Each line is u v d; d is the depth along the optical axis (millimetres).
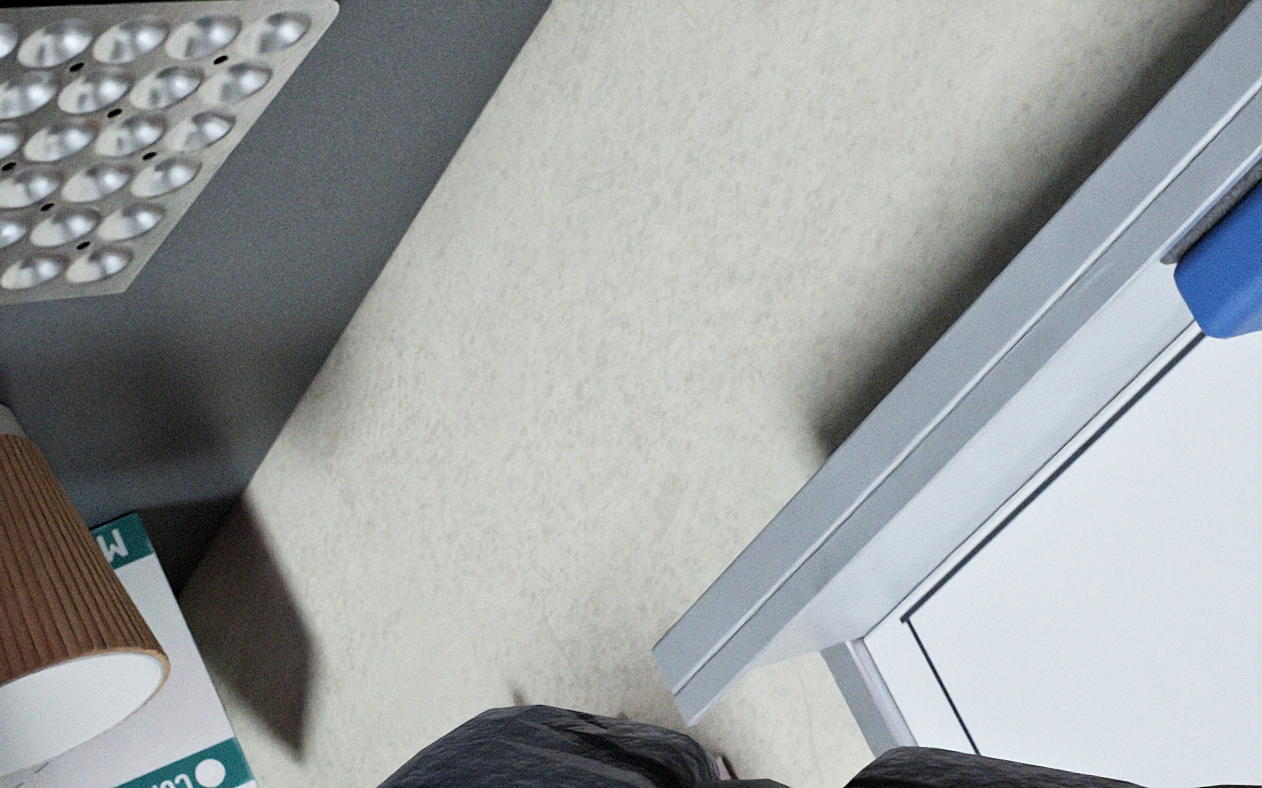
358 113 1009
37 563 1034
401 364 1138
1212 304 674
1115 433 796
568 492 1059
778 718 981
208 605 1324
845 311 908
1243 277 665
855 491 779
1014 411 766
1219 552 772
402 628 1180
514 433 1080
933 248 868
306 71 967
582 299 1026
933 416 746
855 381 911
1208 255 672
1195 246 678
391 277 1130
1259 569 762
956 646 870
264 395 1185
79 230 982
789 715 976
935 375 743
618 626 1050
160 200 985
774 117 917
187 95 932
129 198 974
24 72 876
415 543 1157
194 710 1198
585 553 1058
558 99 1013
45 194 948
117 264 1015
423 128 1040
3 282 988
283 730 1288
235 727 1328
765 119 921
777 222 927
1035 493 828
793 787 982
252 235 1055
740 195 940
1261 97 634
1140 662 806
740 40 923
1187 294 680
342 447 1190
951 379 738
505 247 1060
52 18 857
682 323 980
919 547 843
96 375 1100
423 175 1073
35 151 924
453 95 1028
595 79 992
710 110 944
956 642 870
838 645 909
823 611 860
